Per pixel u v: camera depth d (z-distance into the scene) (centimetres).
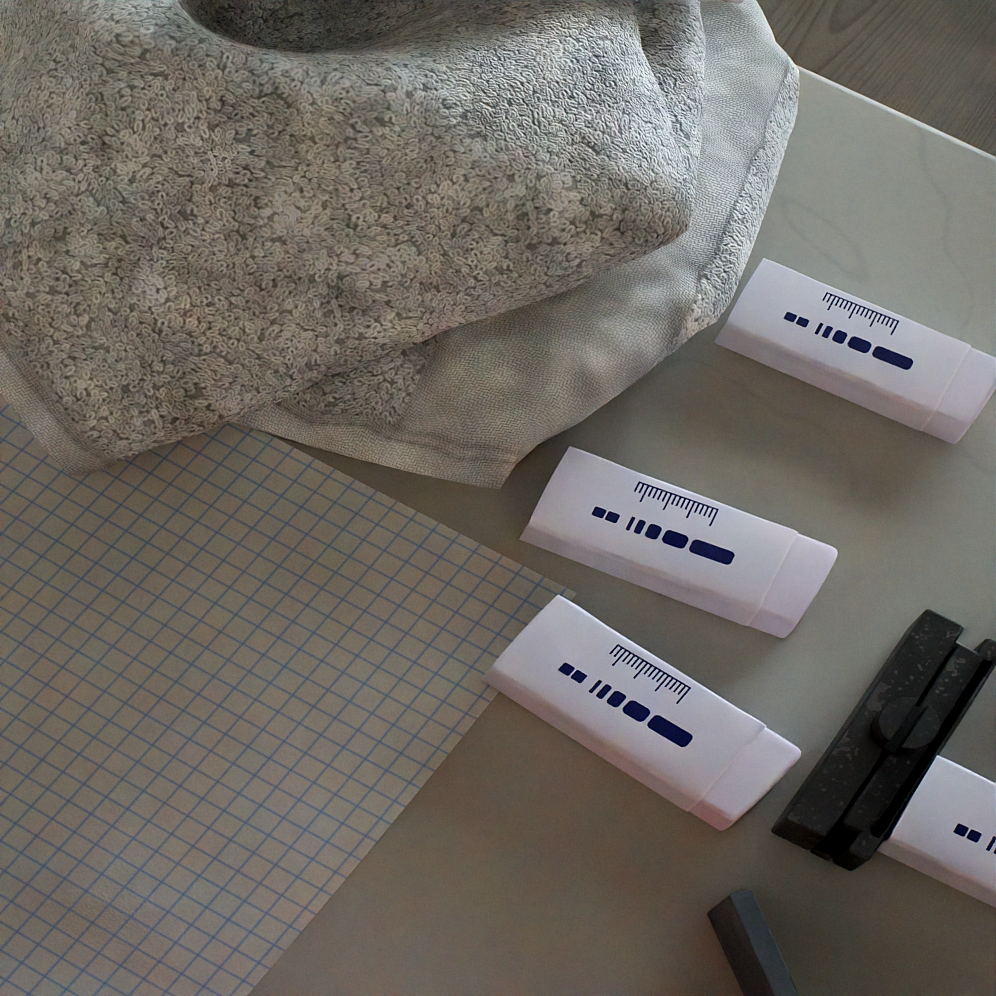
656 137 41.9
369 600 41.4
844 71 159.0
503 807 38.8
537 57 41.9
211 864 38.0
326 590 41.5
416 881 37.9
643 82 42.5
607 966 36.9
